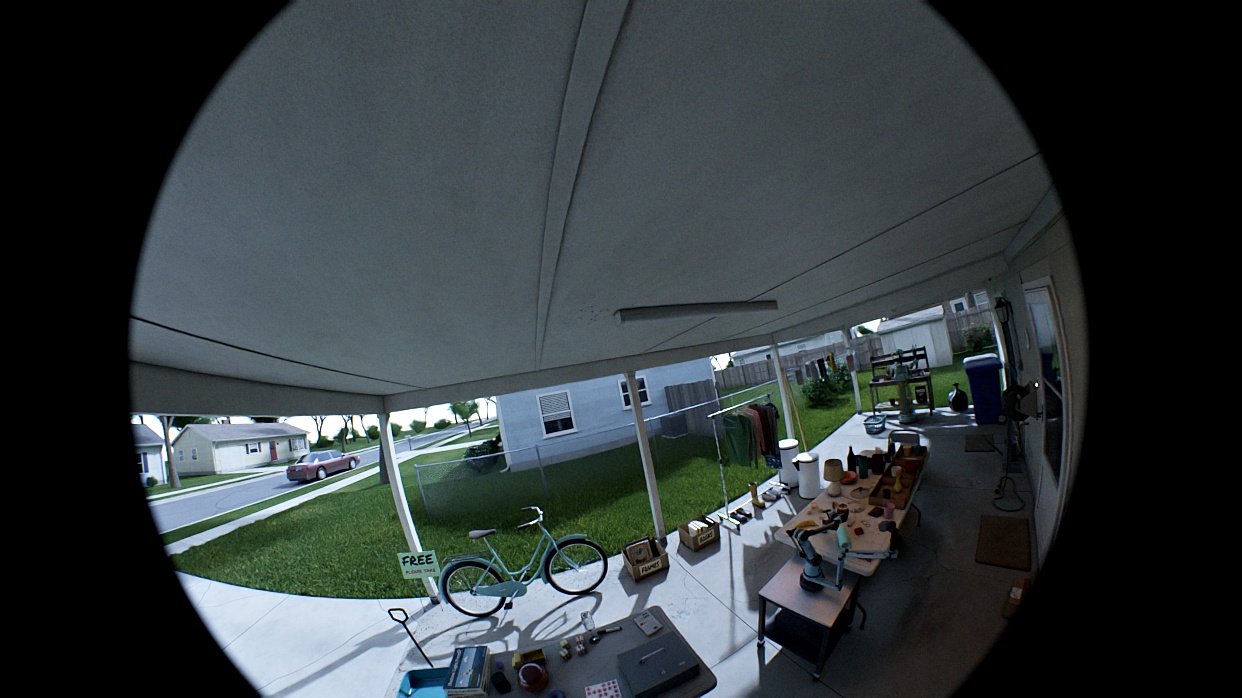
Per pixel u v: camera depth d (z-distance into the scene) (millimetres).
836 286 1340
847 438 3751
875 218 515
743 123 266
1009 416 736
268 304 315
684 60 175
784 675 706
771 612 1240
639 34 144
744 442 2856
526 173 323
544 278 677
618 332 1601
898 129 200
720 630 1246
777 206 487
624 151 317
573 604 1849
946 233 550
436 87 153
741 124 268
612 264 695
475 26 107
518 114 222
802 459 2670
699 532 2470
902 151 244
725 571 1900
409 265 447
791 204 478
